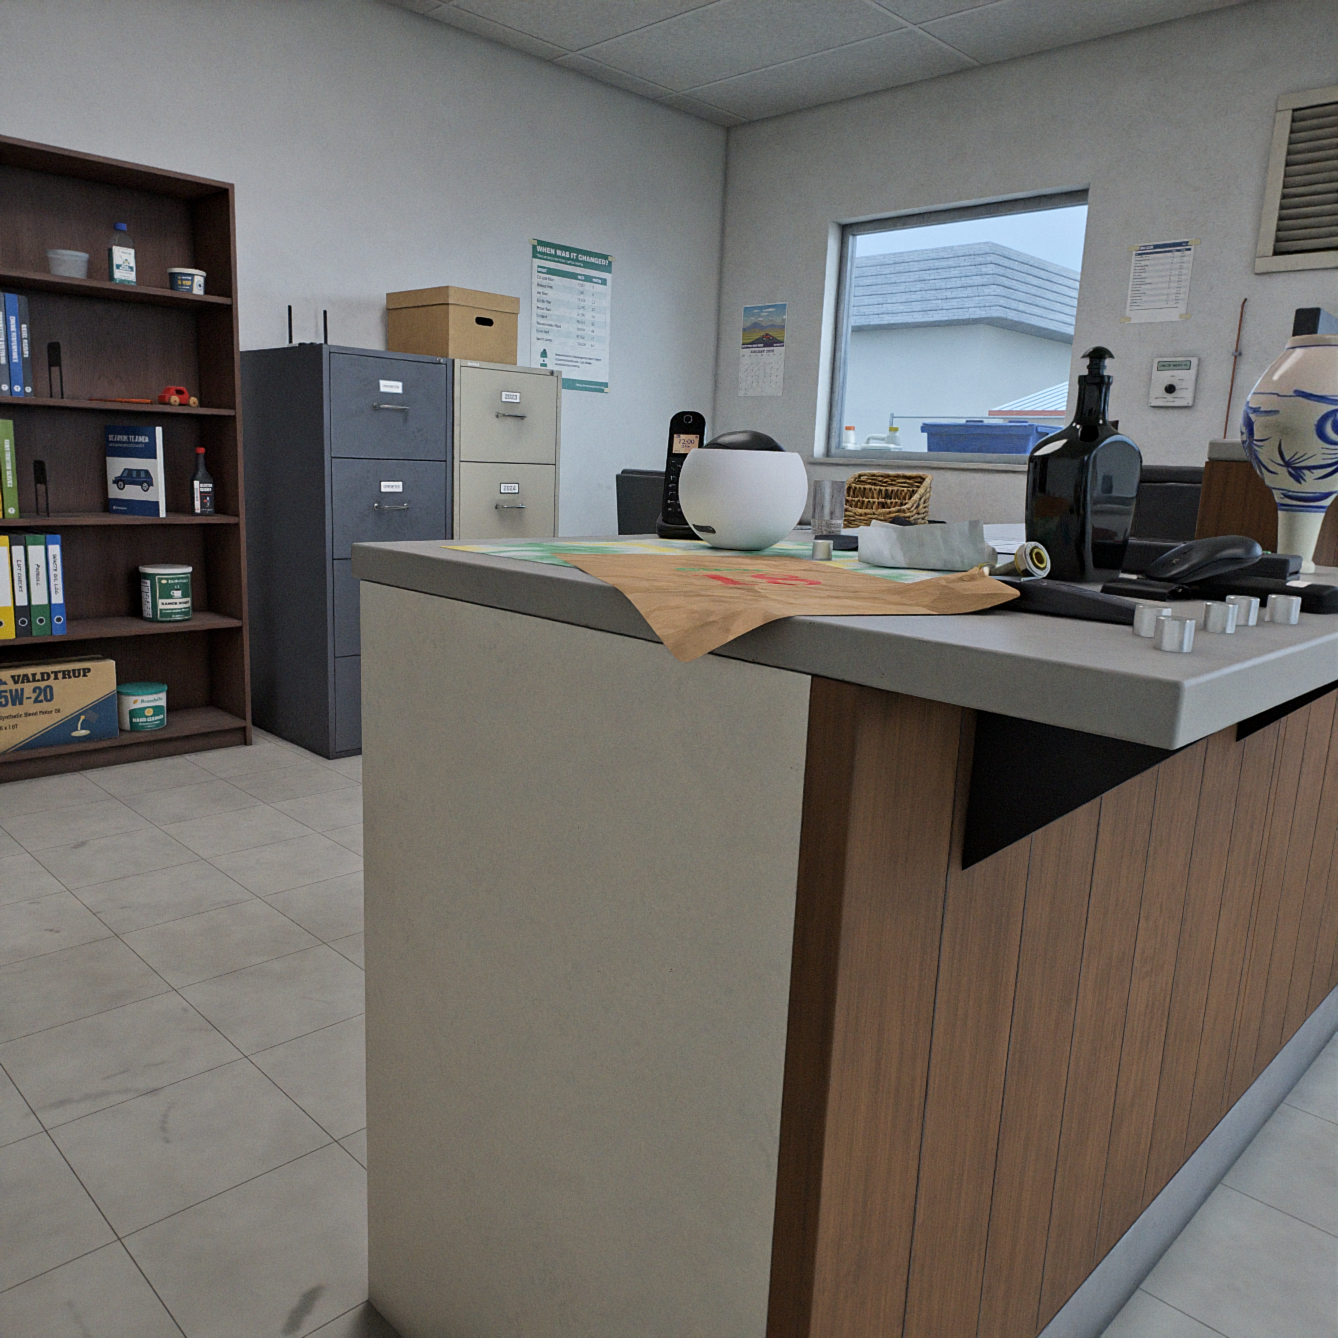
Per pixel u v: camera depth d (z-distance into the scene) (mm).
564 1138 990
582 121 4594
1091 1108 1154
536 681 948
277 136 3702
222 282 3424
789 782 756
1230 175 3692
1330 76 3460
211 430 3597
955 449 4813
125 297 3335
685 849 837
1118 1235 1295
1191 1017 1363
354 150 3904
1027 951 967
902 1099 842
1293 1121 1759
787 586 899
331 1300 1308
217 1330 1257
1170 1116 1368
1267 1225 1510
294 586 3580
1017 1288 1085
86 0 3239
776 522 1208
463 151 4217
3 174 3142
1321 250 3744
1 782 3161
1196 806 1240
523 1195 1048
